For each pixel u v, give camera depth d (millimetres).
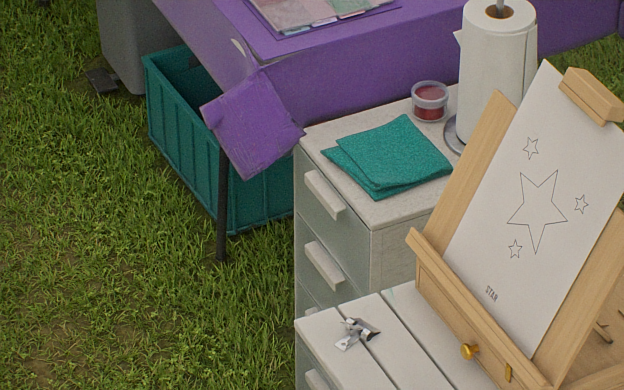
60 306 3386
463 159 2203
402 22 2822
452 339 2236
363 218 2627
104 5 3872
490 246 2143
